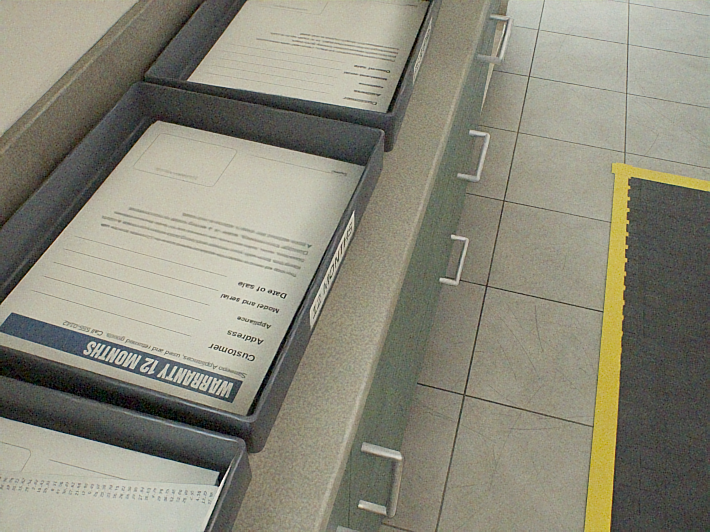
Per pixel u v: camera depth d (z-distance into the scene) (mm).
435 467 1416
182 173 629
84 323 514
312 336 524
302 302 540
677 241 1860
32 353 495
